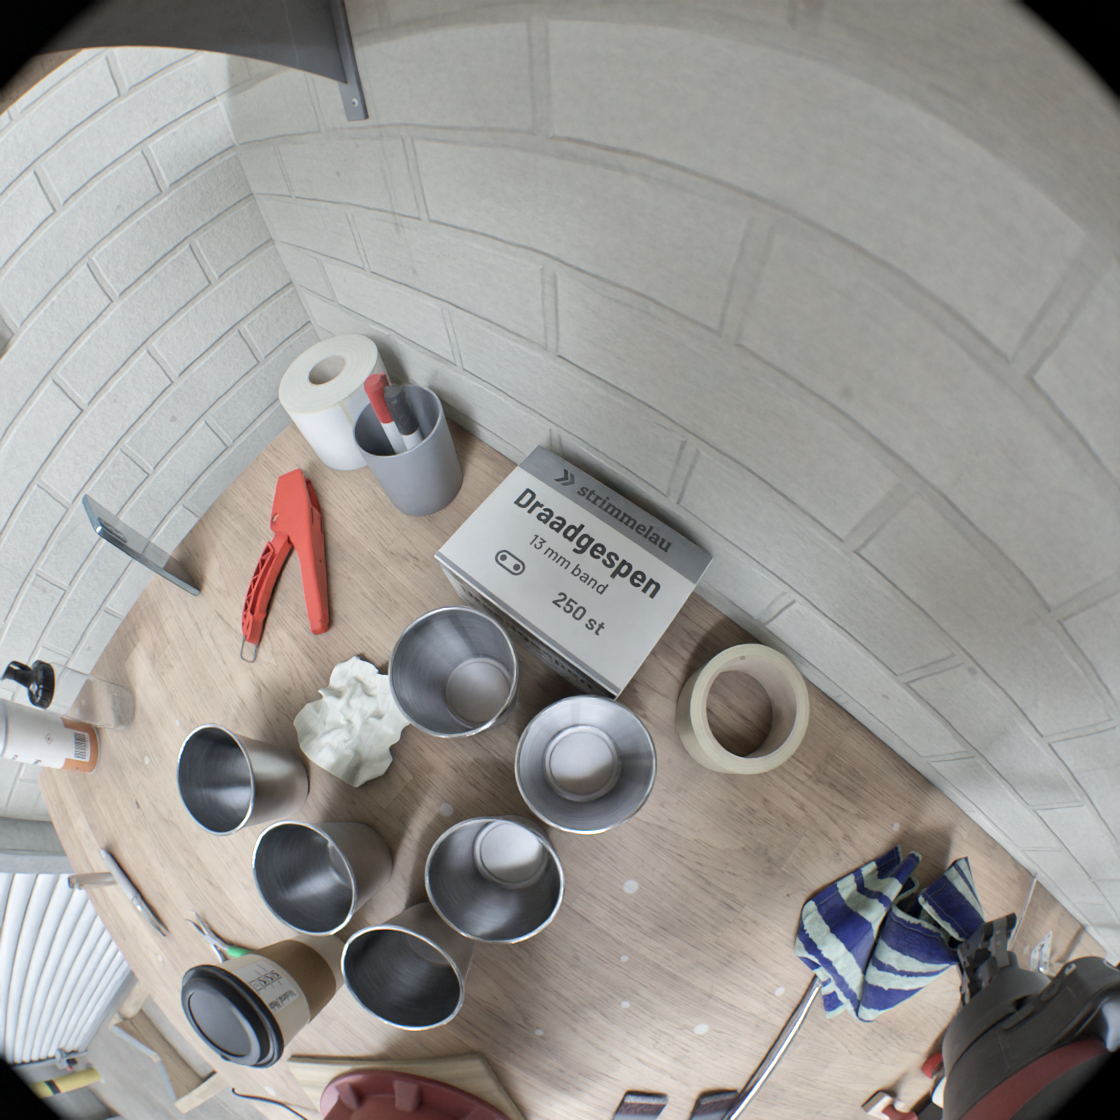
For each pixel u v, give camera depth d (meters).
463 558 0.330
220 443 0.546
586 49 0.101
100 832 0.307
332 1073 0.220
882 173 0.085
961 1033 0.080
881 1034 0.221
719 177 0.128
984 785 0.263
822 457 0.205
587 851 0.332
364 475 0.468
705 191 0.137
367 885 0.262
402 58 0.132
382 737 0.368
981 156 0.052
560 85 0.123
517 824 0.254
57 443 0.308
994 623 0.177
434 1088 0.218
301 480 0.428
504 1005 0.277
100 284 0.255
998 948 0.116
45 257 0.169
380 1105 0.193
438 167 0.201
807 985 0.266
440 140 0.181
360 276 0.364
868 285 0.123
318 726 0.370
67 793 0.319
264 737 0.366
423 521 0.444
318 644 0.400
